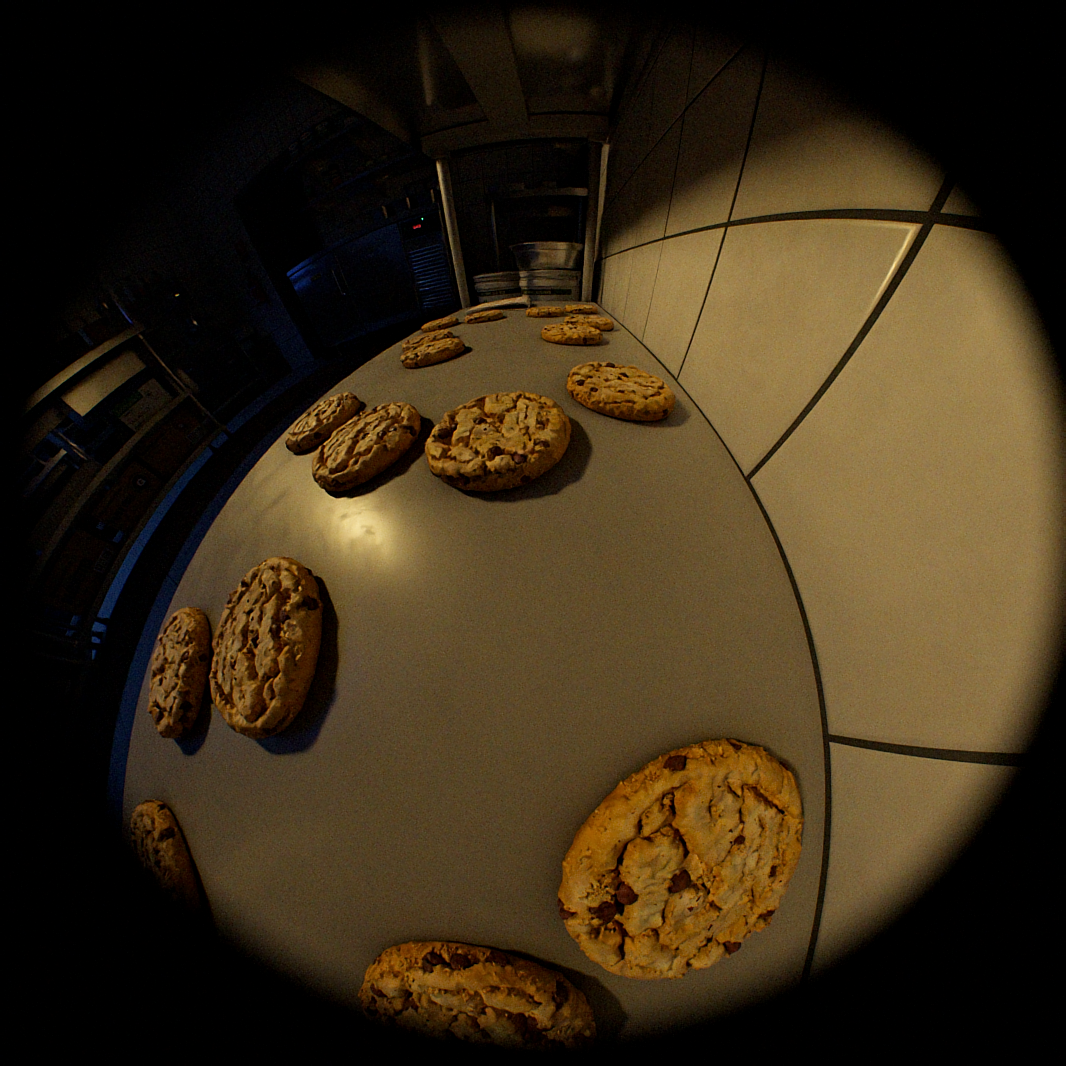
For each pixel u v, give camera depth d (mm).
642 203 205
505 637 82
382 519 114
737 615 81
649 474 129
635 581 94
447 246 851
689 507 115
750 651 72
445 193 312
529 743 61
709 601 86
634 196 221
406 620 85
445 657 77
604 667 75
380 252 783
